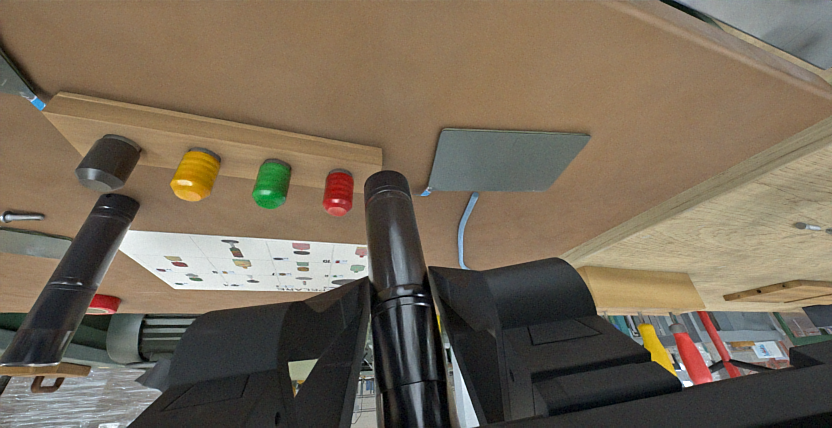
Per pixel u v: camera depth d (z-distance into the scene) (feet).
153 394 6.028
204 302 1.700
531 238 1.162
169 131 0.524
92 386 5.824
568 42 0.477
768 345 13.679
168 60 0.466
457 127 0.626
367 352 13.213
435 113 0.589
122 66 0.470
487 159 0.704
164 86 0.505
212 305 1.768
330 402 0.269
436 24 0.442
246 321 0.188
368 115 0.584
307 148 0.600
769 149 0.986
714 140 0.710
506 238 1.148
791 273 2.161
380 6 0.416
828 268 2.096
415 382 0.281
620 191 0.890
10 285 1.287
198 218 0.888
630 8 0.441
